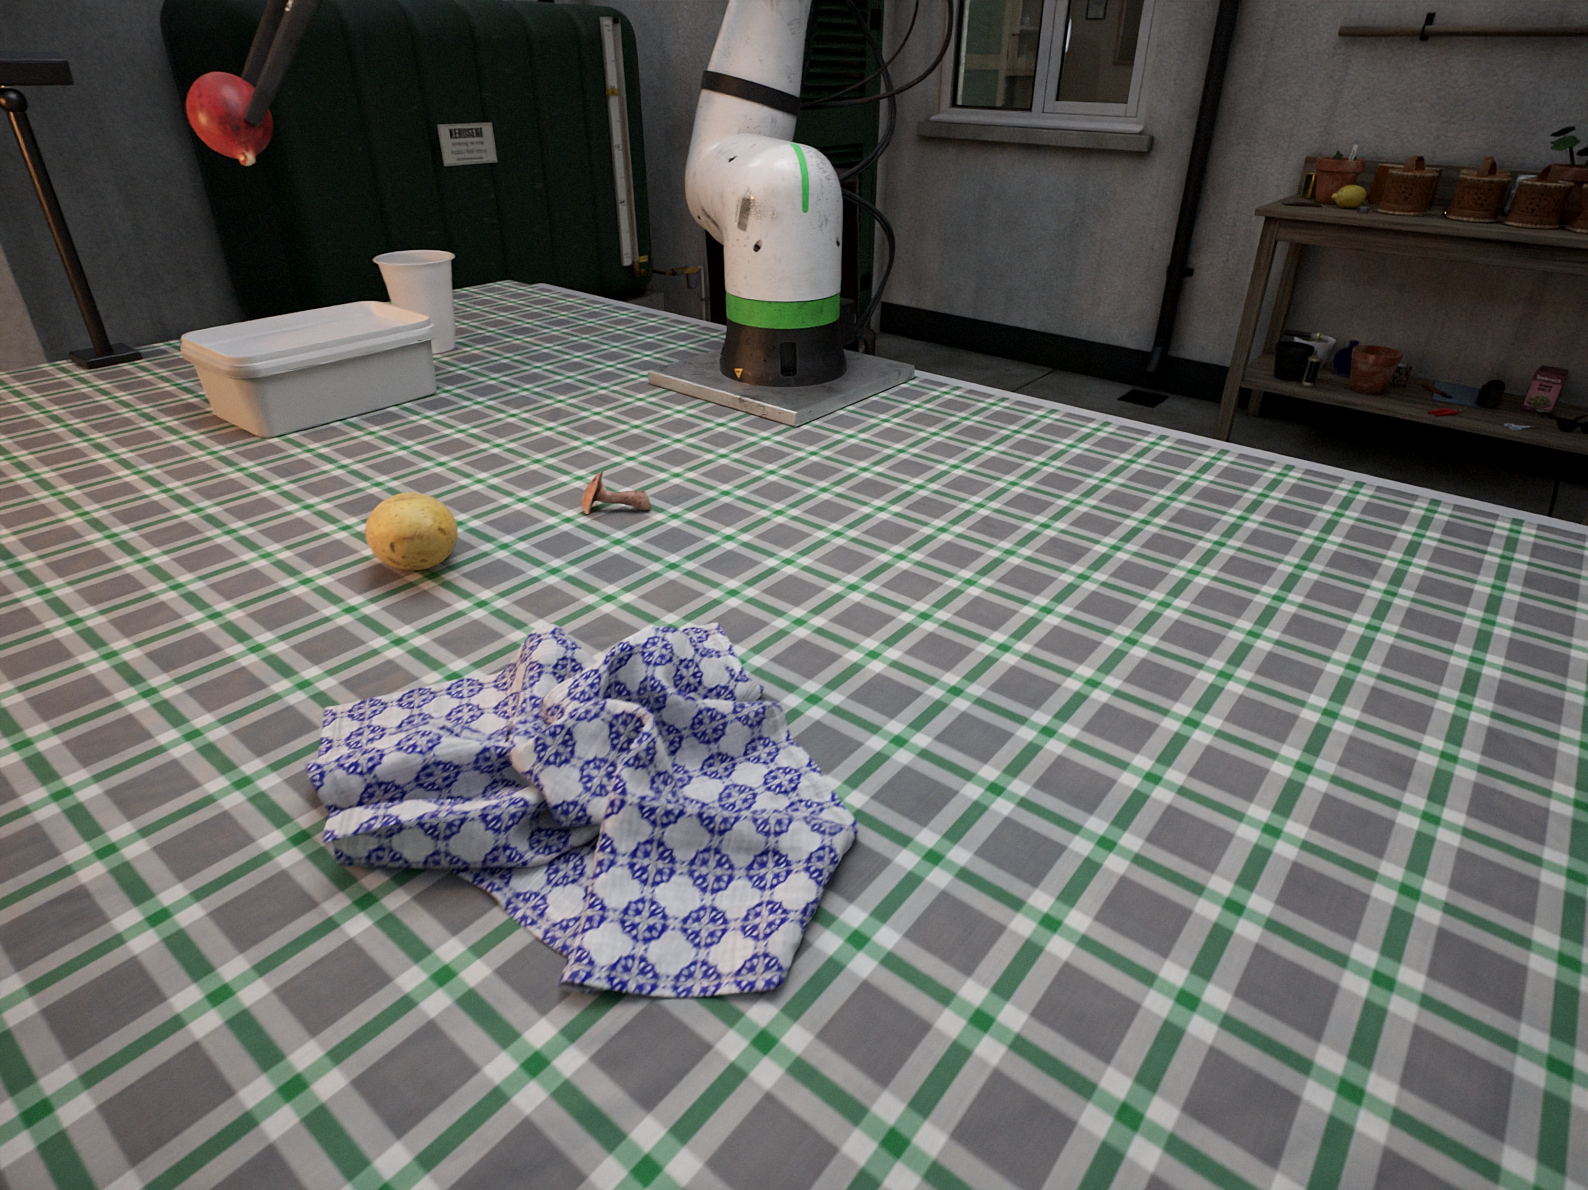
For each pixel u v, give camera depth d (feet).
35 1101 1.155
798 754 1.733
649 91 12.996
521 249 10.886
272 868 1.489
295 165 8.787
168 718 1.817
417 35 9.308
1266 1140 1.132
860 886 1.473
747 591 2.280
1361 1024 1.271
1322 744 1.796
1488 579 2.387
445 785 1.594
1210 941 1.389
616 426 3.277
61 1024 1.247
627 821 1.431
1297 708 1.896
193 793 1.636
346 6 8.809
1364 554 2.500
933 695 1.918
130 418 3.272
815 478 2.898
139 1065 1.198
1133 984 1.322
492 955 1.351
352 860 1.458
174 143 9.952
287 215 8.986
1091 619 2.188
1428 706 1.908
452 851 1.439
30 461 2.922
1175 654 2.064
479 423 3.282
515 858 1.459
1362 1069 1.214
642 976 1.306
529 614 2.172
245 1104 1.156
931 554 2.465
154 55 9.588
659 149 13.288
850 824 1.554
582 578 2.325
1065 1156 1.113
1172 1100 1.175
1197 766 1.735
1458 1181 1.093
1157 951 1.372
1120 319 13.406
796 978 1.324
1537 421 9.920
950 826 1.591
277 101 8.512
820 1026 1.259
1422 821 1.616
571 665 1.858
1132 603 2.256
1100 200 12.951
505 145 10.324
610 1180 1.083
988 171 13.804
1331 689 1.956
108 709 1.839
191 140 10.061
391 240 9.741
